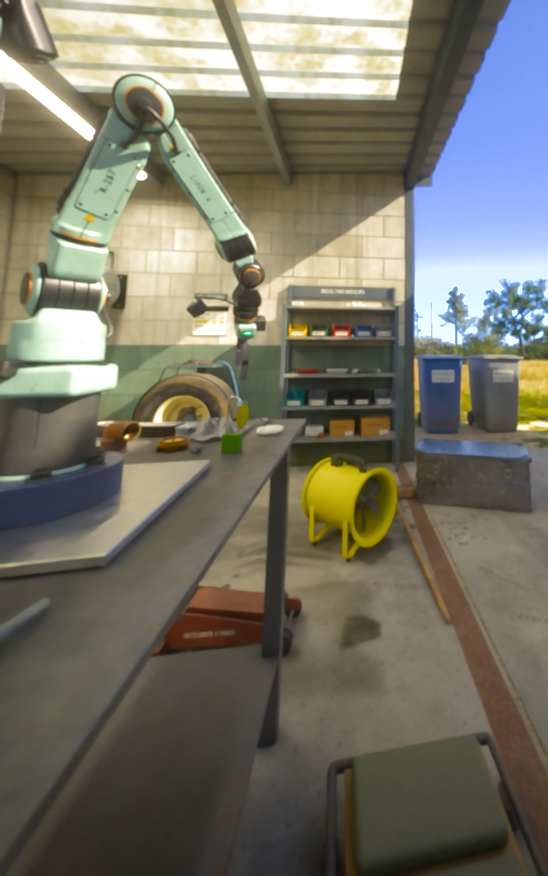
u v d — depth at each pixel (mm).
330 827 777
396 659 1278
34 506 441
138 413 2886
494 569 1798
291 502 2584
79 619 305
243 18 2040
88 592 338
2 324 3246
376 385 3581
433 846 729
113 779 752
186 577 357
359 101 2746
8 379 463
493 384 4883
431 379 4802
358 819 764
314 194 3716
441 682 1193
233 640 1305
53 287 497
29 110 2632
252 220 3610
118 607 318
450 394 4807
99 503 496
